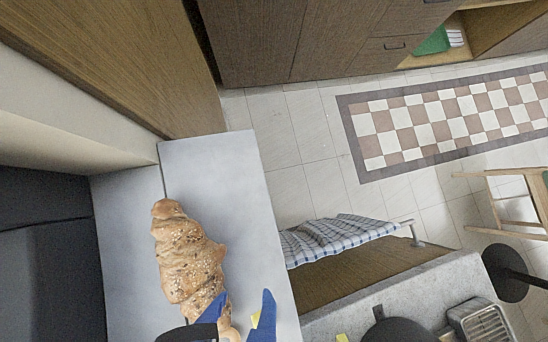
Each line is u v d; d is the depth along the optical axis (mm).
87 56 132
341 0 751
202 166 218
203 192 214
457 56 1547
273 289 215
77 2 140
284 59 985
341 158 1320
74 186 176
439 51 1483
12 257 137
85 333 161
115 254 187
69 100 121
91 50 137
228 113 1191
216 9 668
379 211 1324
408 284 362
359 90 1441
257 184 229
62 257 155
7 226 132
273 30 801
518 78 1835
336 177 1291
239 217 218
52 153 135
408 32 1035
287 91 1306
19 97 97
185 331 107
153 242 195
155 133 213
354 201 1293
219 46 813
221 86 1207
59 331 146
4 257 137
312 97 1342
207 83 724
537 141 1765
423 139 1506
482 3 1050
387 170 1389
